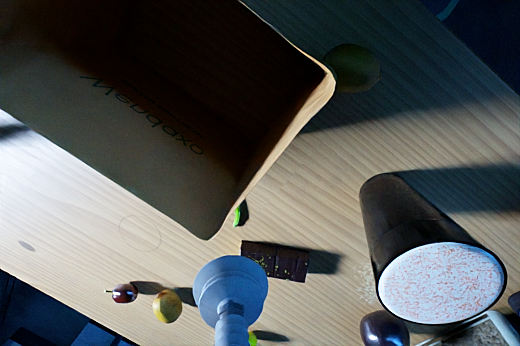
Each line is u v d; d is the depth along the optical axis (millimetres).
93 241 448
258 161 182
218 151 247
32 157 388
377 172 316
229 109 310
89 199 407
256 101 301
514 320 383
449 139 287
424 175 309
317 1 251
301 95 196
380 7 245
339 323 444
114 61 255
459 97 268
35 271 512
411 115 282
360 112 289
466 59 253
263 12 262
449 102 271
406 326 384
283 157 327
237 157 266
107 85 215
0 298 2150
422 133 289
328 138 307
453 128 282
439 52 254
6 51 175
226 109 311
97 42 253
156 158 184
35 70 175
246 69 288
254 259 381
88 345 1775
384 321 378
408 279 195
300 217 362
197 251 421
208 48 284
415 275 193
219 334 118
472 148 288
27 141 377
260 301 141
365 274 388
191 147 223
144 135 195
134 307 514
